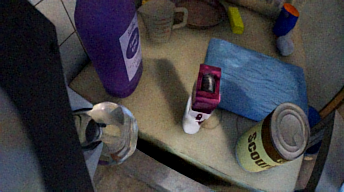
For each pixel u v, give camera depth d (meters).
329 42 0.403
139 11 0.525
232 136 0.261
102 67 0.278
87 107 0.147
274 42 0.351
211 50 0.370
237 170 0.224
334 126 0.151
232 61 0.340
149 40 0.440
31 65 0.053
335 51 0.379
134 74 0.324
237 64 0.334
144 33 0.460
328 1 0.293
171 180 0.263
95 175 0.506
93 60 0.274
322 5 0.345
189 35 0.424
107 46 0.234
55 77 0.069
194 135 0.281
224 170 0.231
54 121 0.057
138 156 0.302
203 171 0.328
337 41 0.339
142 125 0.315
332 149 0.127
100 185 0.550
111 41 0.229
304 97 0.236
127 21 0.236
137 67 0.330
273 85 0.280
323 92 0.576
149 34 0.454
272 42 0.352
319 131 0.221
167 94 0.341
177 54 0.395
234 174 0.222
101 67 0.280
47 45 0.070
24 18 0.055
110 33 0.219
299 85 0.256
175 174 0.267
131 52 0.280
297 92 0.251
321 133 0.212
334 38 0.355
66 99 0.074
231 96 0.296
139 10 0.529
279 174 0.187
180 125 0.299
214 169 0.239
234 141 0.254
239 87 0.299
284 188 0.165
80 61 0.436
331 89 0.498
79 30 0.225
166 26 0.460
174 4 0.498
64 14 0.336
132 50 0.282
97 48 0.240
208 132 0.278
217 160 0.245
